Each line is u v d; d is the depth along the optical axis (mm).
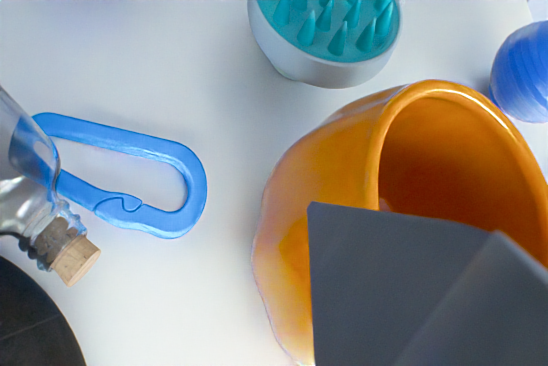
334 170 155
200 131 226
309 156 170
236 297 212
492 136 183
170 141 211
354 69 210
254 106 242
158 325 195
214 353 202
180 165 211
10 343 150
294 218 163
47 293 170
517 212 188
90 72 212
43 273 183
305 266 158
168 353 194
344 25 201
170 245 206
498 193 196
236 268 215
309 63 207
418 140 216
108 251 195
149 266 200
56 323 165
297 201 165
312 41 210
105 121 209
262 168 235
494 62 304
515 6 361
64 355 162
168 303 199
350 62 210
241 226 222
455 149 206
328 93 264
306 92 258
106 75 215
